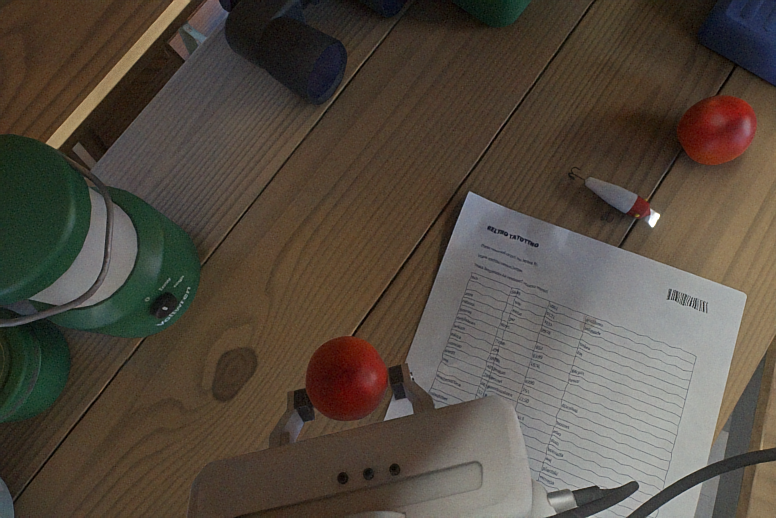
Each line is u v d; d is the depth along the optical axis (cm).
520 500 25.1
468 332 41.8
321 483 27.9
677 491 21.2
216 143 45.9
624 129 45.3
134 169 45.5
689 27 47.2
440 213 44.4
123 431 40.8
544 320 41.8
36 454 40.6
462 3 47.1
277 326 42.3
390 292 42.7
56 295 30.9
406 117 46.0
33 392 38.2
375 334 41.9
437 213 44.0
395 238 43.6
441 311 42.2
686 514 38.5
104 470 40.2
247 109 46.5
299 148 45.6
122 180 45.3
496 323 41.9
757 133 44.9
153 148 45.9
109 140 67.7
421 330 41.9
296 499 27.6
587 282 42.4
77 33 37.4
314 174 45.0
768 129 44.9
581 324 41.7
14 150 27.5
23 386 36.6
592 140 45.1
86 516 39.5
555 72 46.6
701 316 41.6
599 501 20.9
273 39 42.2
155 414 41.0
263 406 40.9
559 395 40.5
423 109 46.1
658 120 45.4
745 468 45.5
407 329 42.0
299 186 44.8
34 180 26.9
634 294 42.1
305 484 28.1
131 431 40.8
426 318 42.1
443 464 27.2
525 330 41.7
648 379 40.6
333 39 42.1
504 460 26.7
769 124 45.0
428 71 46.9
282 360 41.7
